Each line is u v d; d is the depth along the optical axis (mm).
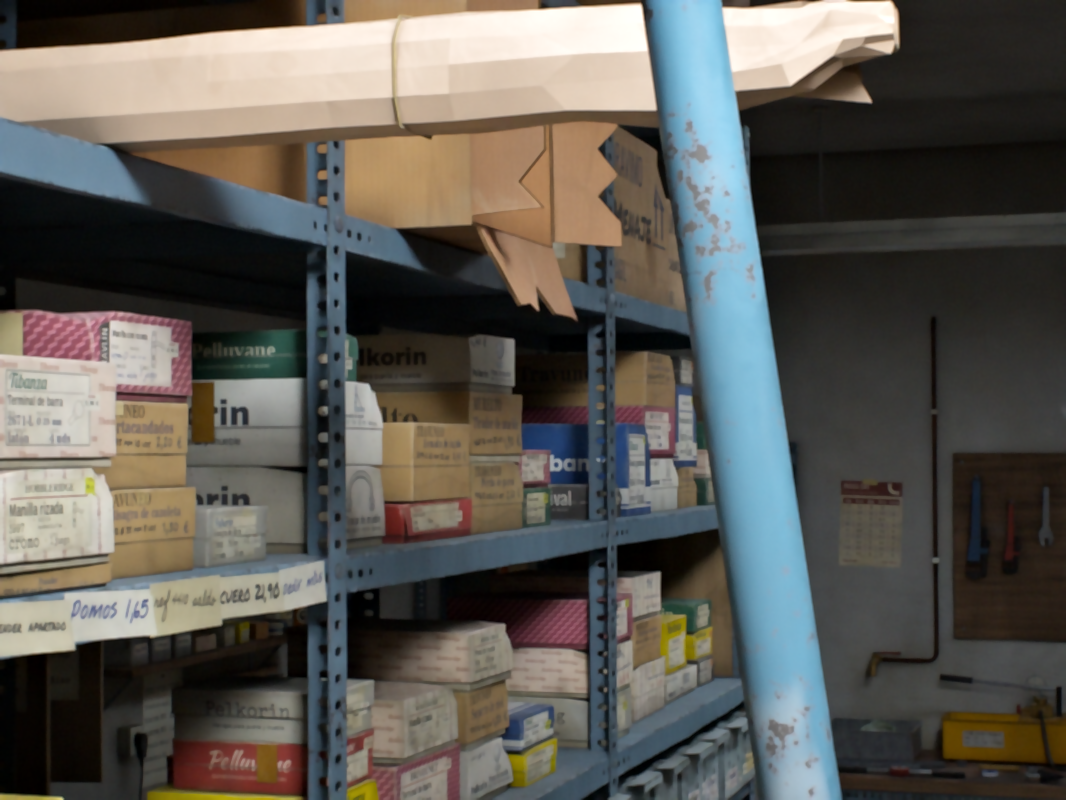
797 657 953
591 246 2753
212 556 1671
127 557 1532
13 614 1302
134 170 1465
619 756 2741
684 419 3328
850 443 6657
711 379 967
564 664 2781
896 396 6612
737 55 1281
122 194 1447
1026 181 6495
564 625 2781
